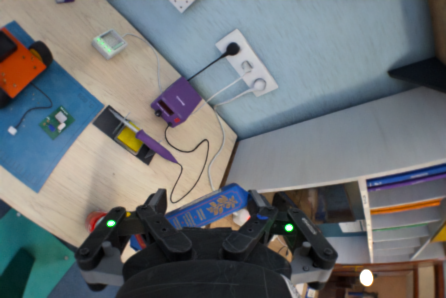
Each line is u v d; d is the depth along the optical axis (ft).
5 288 0.779
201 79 2.092
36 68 0.828
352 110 1.633
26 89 0.852
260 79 1.806
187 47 1.797
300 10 1.207
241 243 0.269
